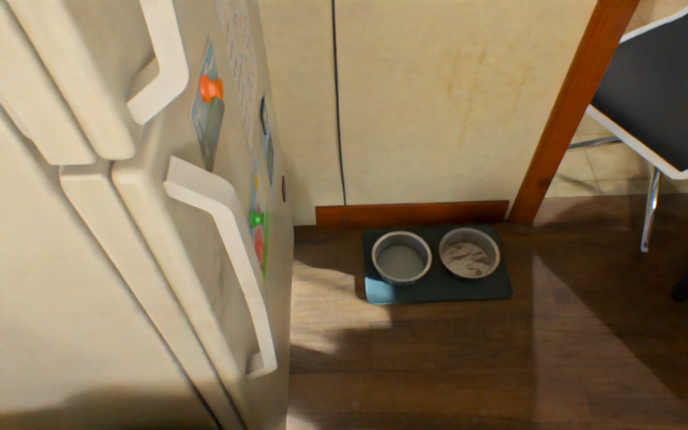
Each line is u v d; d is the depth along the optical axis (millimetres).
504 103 1442
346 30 1246
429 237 1814
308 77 1347
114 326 611
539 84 1397
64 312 579
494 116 1477
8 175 408
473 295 1684
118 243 482
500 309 1661
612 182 1960
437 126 1497
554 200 1913
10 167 401
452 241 1785
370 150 1563
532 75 1373
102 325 608
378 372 1542
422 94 1404
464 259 1761
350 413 1476
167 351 679
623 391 1518
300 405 1489
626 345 1597
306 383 1524
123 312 586
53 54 326
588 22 1257
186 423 903
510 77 1374
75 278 526
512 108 1457
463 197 1757
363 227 1844
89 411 829
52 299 556
